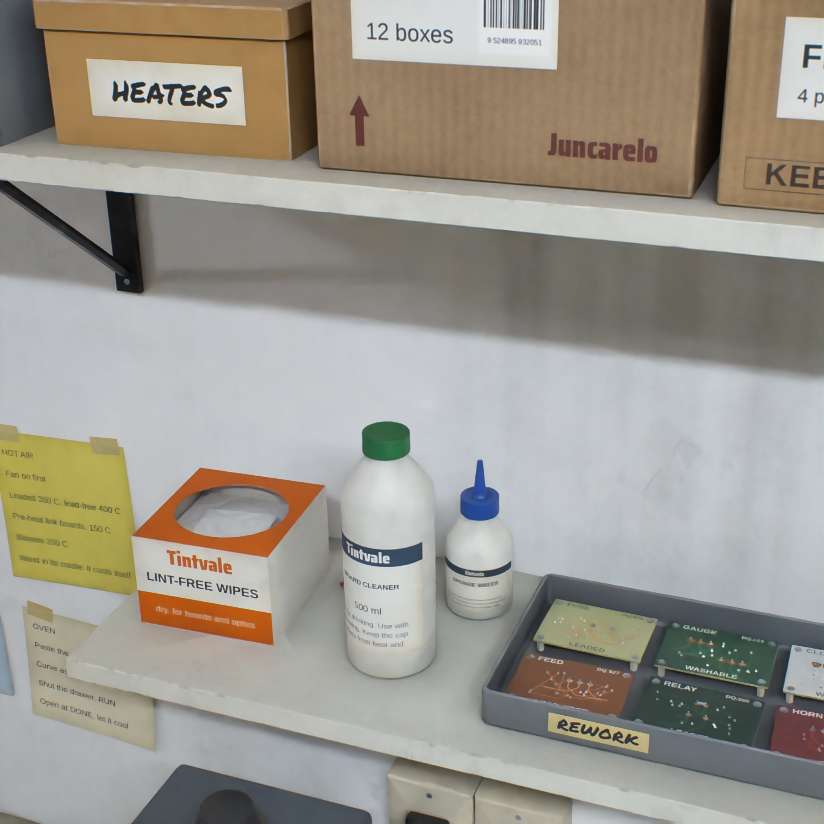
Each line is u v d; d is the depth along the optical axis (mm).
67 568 1345
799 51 680
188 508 1148
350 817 1161
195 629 1078
